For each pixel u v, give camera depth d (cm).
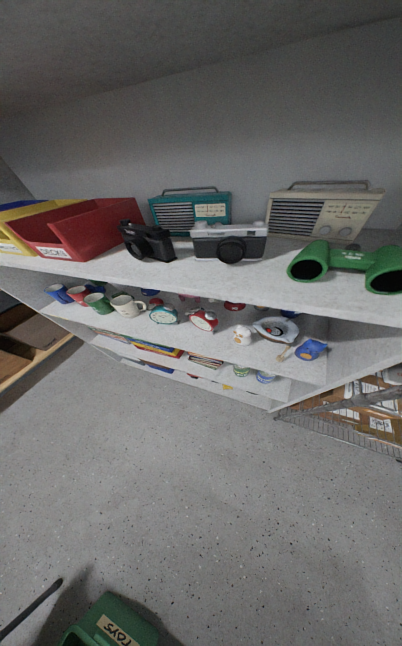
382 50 24.9
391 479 90.7
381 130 30.5
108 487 97.1
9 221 38.5
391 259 23.7
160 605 70.5
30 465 107.1
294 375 49.8
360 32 24.3
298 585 71.2
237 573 74.4
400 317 22.0
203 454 104.3
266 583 72.1
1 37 19.0
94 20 18.1
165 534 83.5
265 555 77.0
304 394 60.5
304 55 27.0
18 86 30.5
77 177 55.8
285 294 27.0
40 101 38.6
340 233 35.5
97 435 115.9
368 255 27.5
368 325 37.8
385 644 61.8
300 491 90.2
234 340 57.4
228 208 41.4
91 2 16.0
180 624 67.3
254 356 55.2
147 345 92.6
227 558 77.3
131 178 50.8
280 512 85.6
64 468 104.7
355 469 94.5
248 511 86.7
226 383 85.5
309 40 25.9
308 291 27.1
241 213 49.2
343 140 32.7
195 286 30.6
